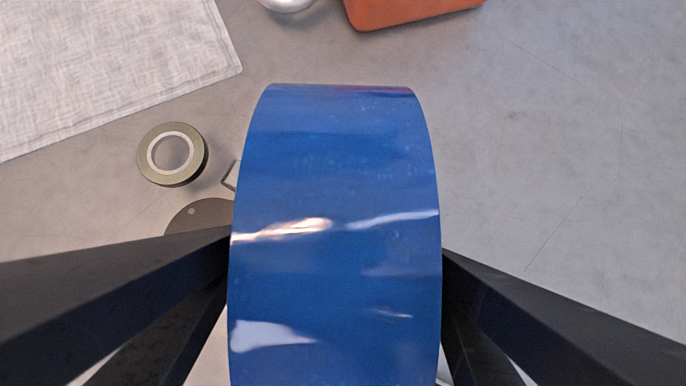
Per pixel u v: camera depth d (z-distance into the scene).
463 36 0.237
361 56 0.232
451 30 0.238
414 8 0.217
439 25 0.239
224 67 0.227
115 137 0.215
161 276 0.052
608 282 0.199
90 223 0.202
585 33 0.239
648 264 0.202
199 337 0.070
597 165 0.216
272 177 0.076
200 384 0.183
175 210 0.205
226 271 0.079
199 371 0.184
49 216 0.203
